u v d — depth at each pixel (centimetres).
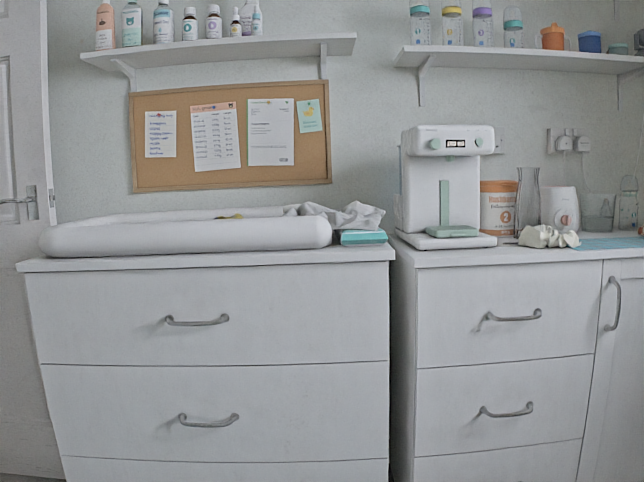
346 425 107.1
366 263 101.2
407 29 141.6
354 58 142.8
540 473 116.3
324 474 109.1
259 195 148.9
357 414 106.7
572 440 115.0
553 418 113.7
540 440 114.6
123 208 148.6
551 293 108.3
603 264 107.5
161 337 103.0
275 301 102.1
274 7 139.8
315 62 142.8
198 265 99.4
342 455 108.4
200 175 146.2
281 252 101.8
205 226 101.3
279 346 103.7
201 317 102.4
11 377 143.0
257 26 124.7
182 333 102.9
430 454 114.3
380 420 107.1
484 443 114.2
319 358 104.3
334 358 104.4
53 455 147.1
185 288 101.3
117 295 101.3
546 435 114.4
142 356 103.6
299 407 106.1
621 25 141.7
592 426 114.5
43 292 100.9
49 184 133.5
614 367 112.8
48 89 141.8
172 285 101.2
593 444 115.4
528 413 108.7
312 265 101.0
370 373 105.1
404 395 128.3
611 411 114.8
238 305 102.1
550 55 124.2
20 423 145.7
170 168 145.7
